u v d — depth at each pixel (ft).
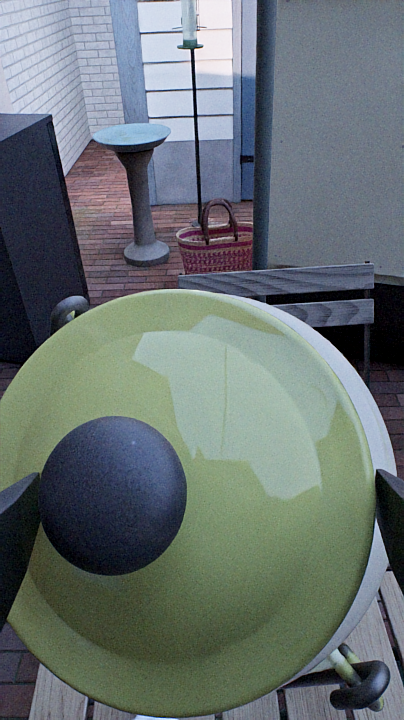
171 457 0.313
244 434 0.383
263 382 0.407
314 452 0.395
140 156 8.188
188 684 0.382
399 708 1.721
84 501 0.298
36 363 0.462
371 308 3.338
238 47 9.694
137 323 0.449
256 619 0.375
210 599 0.367
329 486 0.389
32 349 6.856
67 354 0.458
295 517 0.377
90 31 14.581
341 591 0.373
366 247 5.438
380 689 0.439
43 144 6.472
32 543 0.382
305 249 5.662
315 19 4.377
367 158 4.911
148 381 0.405
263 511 0.371
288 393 0.409
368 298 3.364
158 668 0.389
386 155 4.844
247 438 0.382
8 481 0.445
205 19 9.448
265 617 0.377
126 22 9.467
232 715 1.725
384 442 0.478
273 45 3.172
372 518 0.381
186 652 0.380
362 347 6.523
